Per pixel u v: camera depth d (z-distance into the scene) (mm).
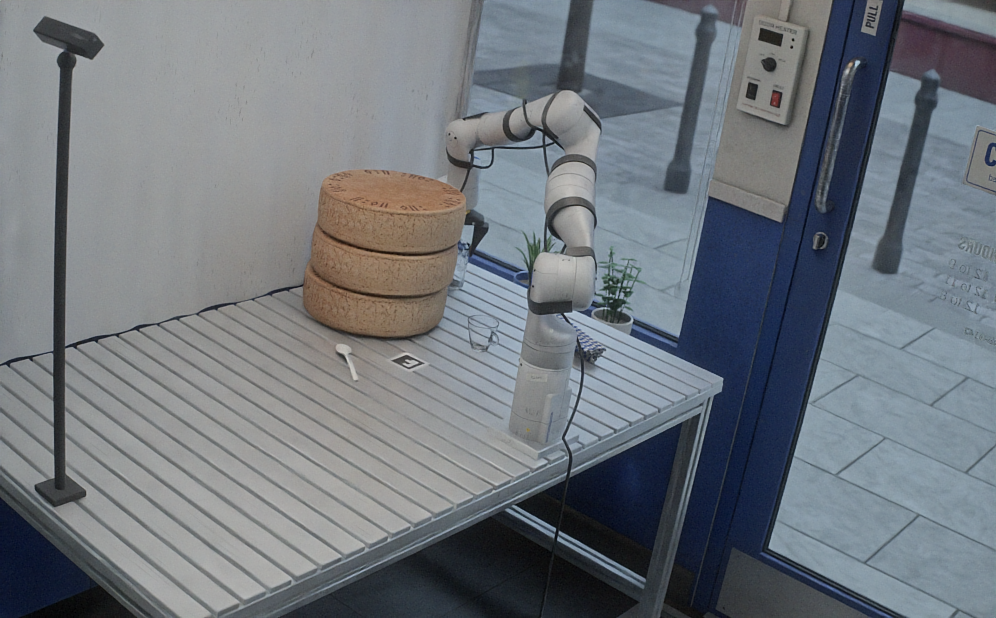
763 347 2974
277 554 1903
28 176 2213
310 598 1921
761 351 2979
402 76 2865
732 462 3096
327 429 2287
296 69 2617
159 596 1761
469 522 2182
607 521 3378
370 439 2265
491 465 2253
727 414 3070
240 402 2316
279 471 2121
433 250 2597
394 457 2220
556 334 2237
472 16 2933
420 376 2535
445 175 2896
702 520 3183
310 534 1980
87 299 2420
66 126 1718
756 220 2908
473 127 2724
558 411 2303
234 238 2652
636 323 3337
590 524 3403
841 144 2739
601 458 2456
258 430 2234
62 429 1901
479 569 3297
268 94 2573
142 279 2509
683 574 3242
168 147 2428
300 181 2738
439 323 2767
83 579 2768
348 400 2387
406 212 2539
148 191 2440
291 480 2101
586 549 3047
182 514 1959
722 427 3087
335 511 2036
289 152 2689
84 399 2249
